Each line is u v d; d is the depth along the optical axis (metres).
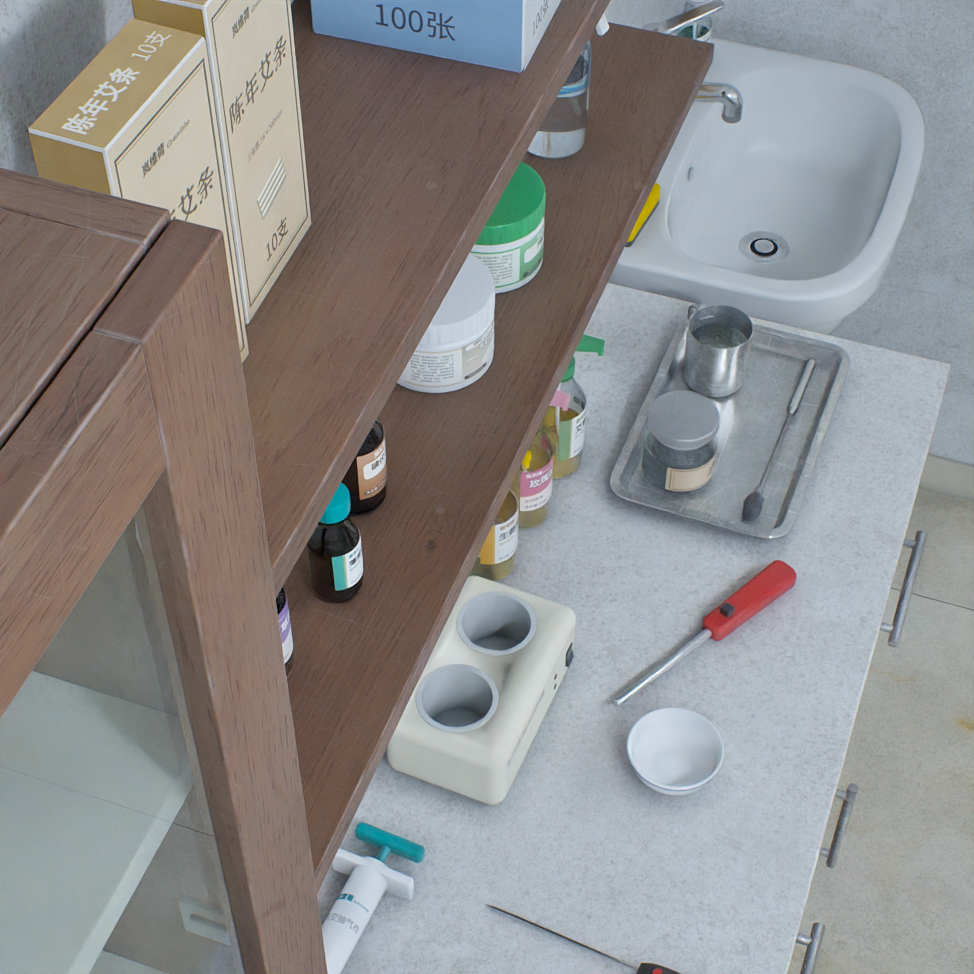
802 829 1.635
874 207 2.413
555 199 1.582
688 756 1.676
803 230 2.426
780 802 1.654
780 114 2.487
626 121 1.657
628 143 1.635
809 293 2.136
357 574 1.264
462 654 1.662
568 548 1.858
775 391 2.006
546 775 1.673
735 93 2.239
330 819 1.160
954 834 2.600
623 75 1.705
